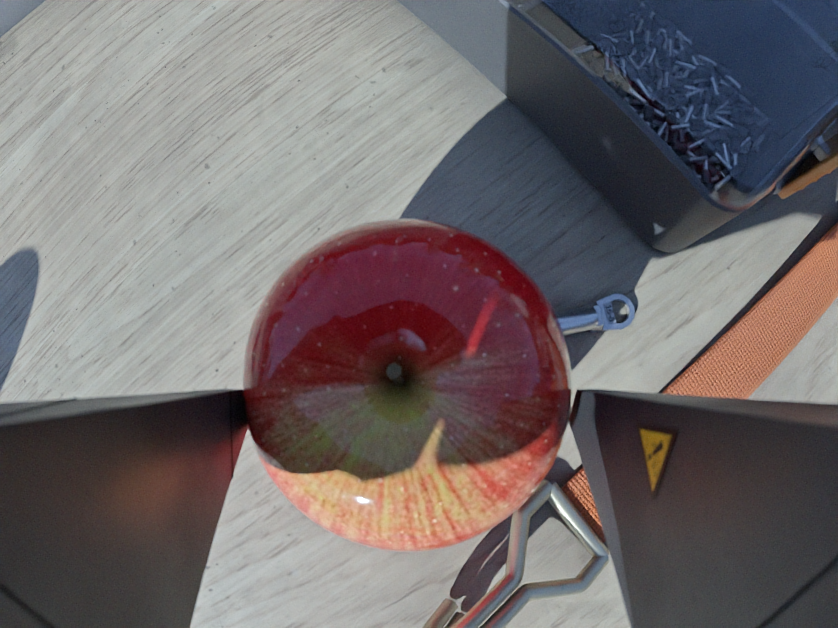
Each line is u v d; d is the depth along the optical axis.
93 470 0.056
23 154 0.195
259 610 0.165
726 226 0.172
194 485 0.089
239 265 0.180
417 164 0.181
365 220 0.180
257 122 0.187
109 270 0.183
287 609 0.164
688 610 0.062
